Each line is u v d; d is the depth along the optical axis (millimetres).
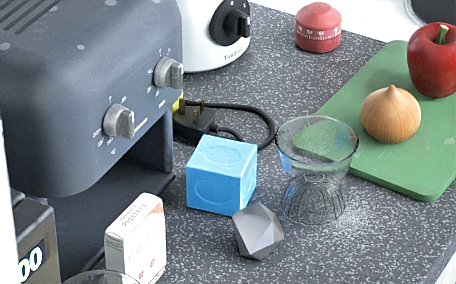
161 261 1356
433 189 1463
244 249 1383
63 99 1166
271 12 1811
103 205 1434
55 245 1093
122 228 1277
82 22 1233
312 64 1700
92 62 1196
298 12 1724
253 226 1378
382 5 1840
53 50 1193
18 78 1173
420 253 1390
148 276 1339
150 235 1311
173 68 1280
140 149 1477
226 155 1441
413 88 1630
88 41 1210
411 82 1641
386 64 1677
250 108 1612
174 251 1401
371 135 1526
